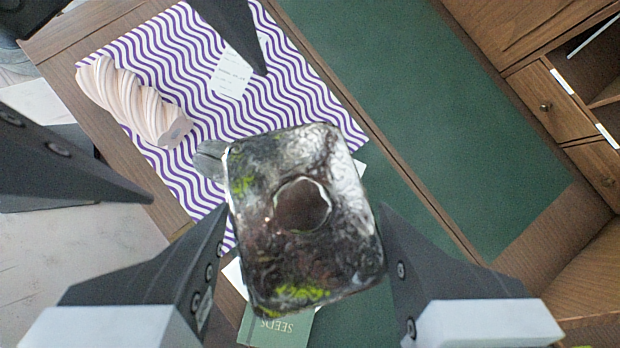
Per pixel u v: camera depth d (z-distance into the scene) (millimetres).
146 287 86
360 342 421
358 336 421
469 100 493
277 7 475
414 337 96
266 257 119
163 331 74
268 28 467
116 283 87
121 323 75
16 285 421
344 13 487
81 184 87
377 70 481
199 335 100
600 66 434
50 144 84
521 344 82
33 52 421
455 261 102
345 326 421
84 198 90
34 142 79
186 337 89
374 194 452
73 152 93
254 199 127
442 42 502
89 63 426
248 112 445
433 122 480
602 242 468
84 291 84
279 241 121
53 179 81
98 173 92
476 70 503
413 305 98
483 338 77
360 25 488
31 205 423
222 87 444
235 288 411
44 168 79
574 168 501
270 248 120
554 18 384
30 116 453
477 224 465
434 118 481
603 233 481
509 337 77
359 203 132
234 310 407
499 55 483
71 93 419
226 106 442
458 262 101
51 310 77
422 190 462
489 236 465
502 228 470
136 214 453
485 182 477
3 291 418
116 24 440
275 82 456
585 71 430
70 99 418
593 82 429
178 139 409
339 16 485
